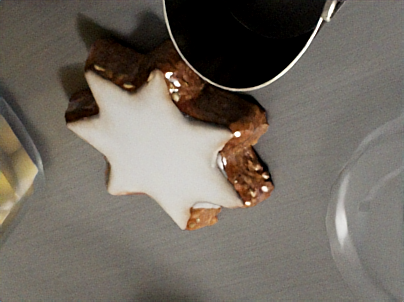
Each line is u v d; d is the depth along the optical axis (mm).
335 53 235
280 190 272
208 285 314
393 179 251
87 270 340
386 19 223
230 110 255
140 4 254
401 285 274
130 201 306
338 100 244
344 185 260
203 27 234
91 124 275
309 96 247
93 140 279
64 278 350
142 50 263
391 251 267
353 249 274
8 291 374
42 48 281
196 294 320
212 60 233
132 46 264
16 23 279
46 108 297
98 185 308
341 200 264
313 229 276
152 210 303
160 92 255
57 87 288
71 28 271
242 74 231
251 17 240
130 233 316
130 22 259
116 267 331
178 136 262
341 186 261
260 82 224
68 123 280
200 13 234
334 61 237
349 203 263
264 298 305
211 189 269
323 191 265
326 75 240
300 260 286
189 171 268
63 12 268
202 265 309
